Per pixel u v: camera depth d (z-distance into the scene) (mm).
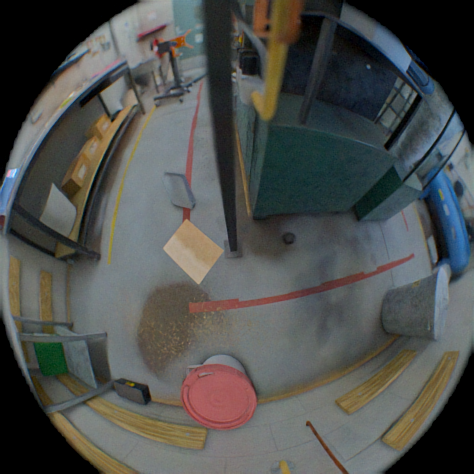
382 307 807
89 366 456
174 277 848
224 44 86
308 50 234
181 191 827
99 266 839
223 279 855
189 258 878
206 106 1329
